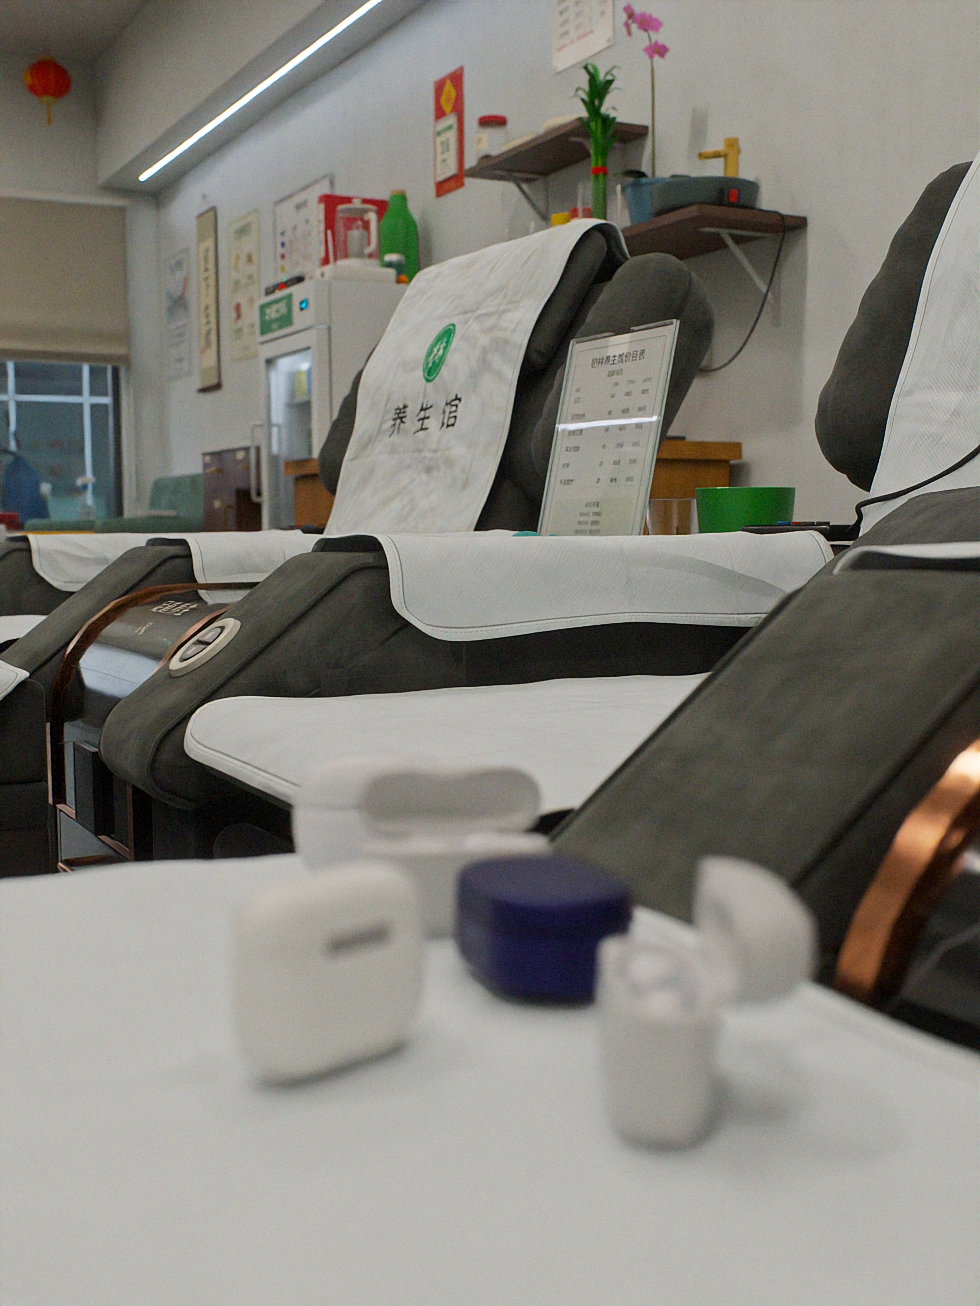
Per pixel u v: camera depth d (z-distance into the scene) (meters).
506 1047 0.374
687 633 1.421
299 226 5.793
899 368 1.554
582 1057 0.366
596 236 2.274
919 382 1.443
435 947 0.463
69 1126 0.319
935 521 1.212
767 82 3.329
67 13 6.586
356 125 5.302
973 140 2.815
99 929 0.484
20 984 0.417
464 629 1.287
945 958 0.518
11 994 0.409
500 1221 0.275
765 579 1.441
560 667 1.358
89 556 2.428
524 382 2.297
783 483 3.348
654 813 0.648
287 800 0.940
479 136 4.122
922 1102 0.340
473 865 0.443
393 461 2.479
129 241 7.430
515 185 4.139
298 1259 0.261
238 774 1.028
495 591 1.303
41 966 0.437
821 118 3.180
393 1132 0.322
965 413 1.390
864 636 0.666
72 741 1.610
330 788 0.525
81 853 1.599
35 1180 0.292
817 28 3.177
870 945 0.538
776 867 0.579
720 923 0.360
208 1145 0.314
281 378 4.794
